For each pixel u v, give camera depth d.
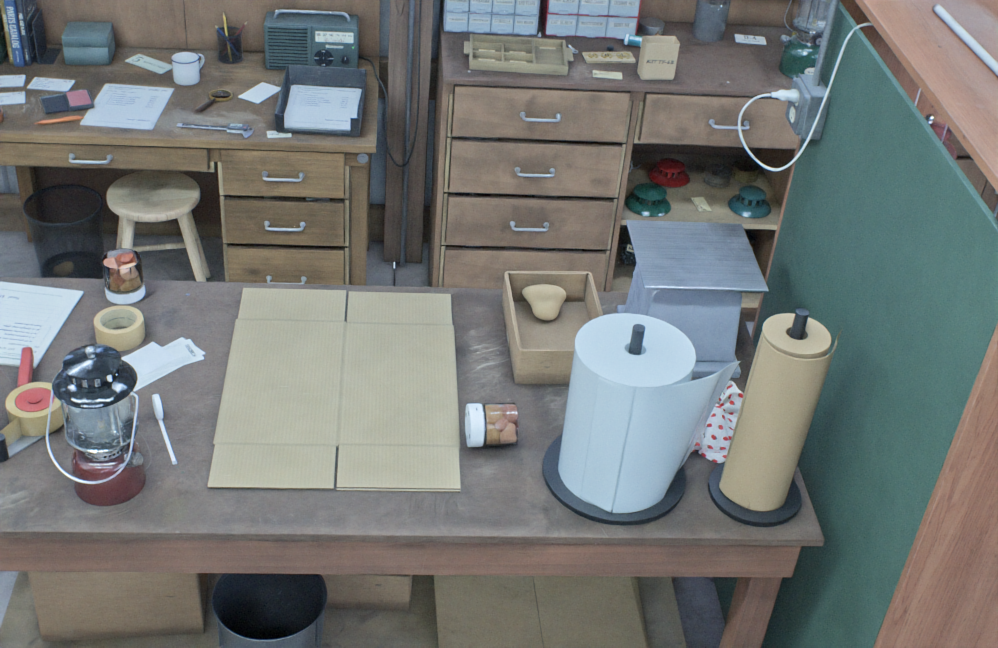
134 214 3.919
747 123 3.889
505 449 2.510
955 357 1.977
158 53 4.161
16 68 4.006
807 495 2.462
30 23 4.000
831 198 2.545
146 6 4.104
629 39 4.026
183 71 3.954
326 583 2.924
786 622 2.764
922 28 2.331
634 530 2.353
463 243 4.113
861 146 2.389
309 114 3.859
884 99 2.282
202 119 3.811
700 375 2.736
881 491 2.258
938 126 2.531
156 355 2.672
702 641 3.278
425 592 3.034
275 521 2.309
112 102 3.860
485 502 2.386
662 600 3.065
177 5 4.108
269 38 4.055
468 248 4.141
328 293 2.886
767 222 4.192
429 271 4.537
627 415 2.235
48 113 3.766
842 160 2.488
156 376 2.618
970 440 1.959
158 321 2.771
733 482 2.391
